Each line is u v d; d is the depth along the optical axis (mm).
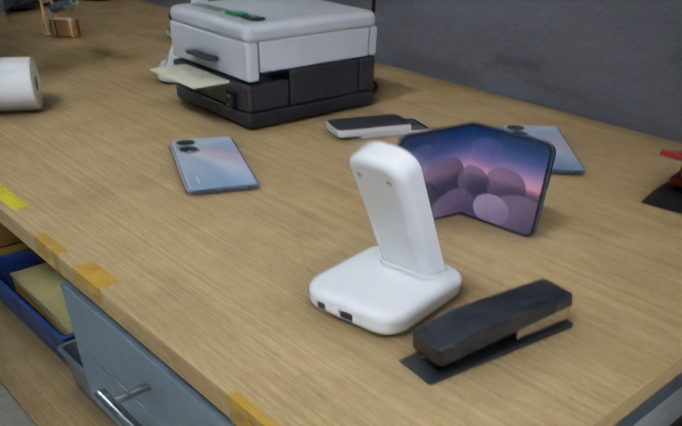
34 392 1400
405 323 526
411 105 1059
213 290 588
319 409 462
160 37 1429
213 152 848
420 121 978
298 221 706
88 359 813
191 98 1020
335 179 802
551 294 526
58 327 1482
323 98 984
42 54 1282
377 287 553
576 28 995
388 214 510
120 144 885
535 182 650
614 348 529
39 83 1011
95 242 657
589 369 506
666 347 532
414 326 549
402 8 1210
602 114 1020
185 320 549
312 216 716
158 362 646
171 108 1019
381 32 1268
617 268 637
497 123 993
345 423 451
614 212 741
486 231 696
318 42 929
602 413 465
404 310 526
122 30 1479
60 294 1554
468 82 1173
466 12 1118
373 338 533
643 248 672
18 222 690
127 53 1304
